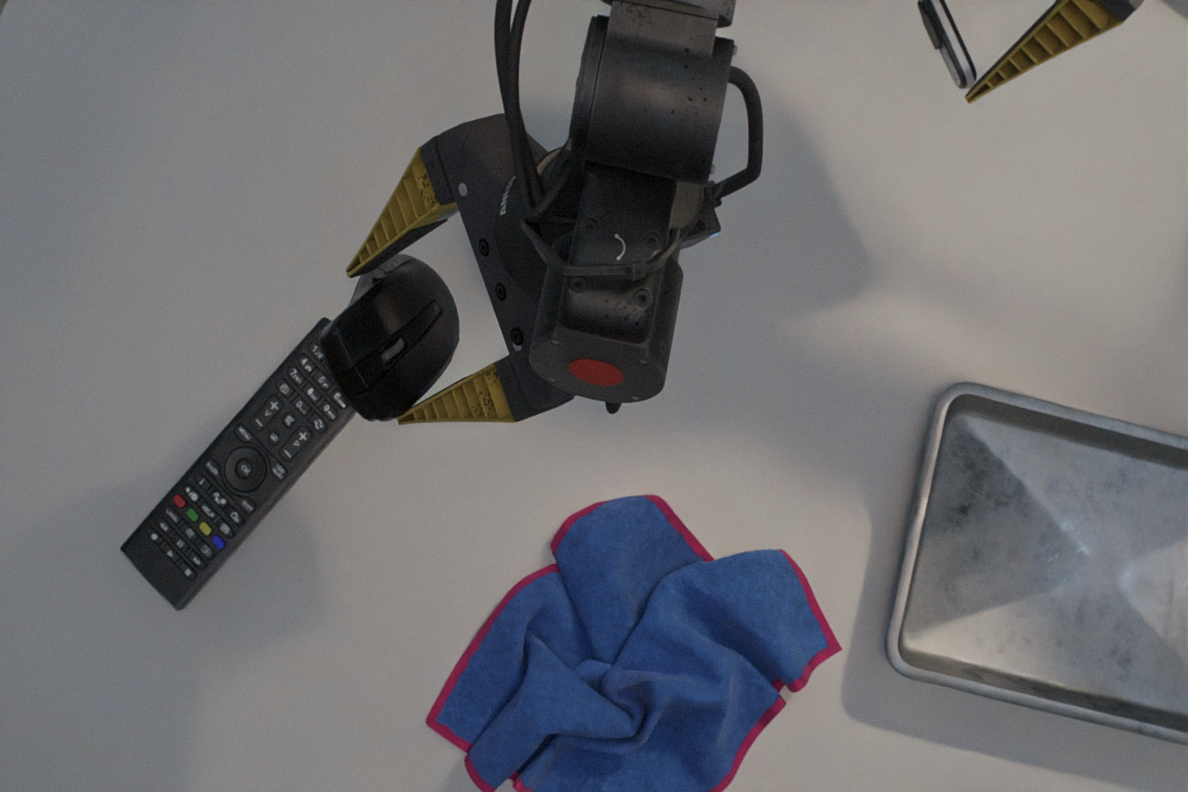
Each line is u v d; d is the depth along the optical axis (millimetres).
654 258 768
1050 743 1186
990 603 1185
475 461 1191
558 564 1180
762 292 1195
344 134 1197
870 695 1187
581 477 1191
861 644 1188
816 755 1185
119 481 1190
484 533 1189
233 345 1193
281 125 1197
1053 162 1198
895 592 1150
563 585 1181
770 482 1191
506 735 1150
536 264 854
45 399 1192
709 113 737
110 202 1196
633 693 1163
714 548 1189
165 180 1196
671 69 738
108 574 1188
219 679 1186
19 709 1185
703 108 737
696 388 1193
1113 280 1195
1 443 1191
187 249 1195
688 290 1195
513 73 831
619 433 1192
